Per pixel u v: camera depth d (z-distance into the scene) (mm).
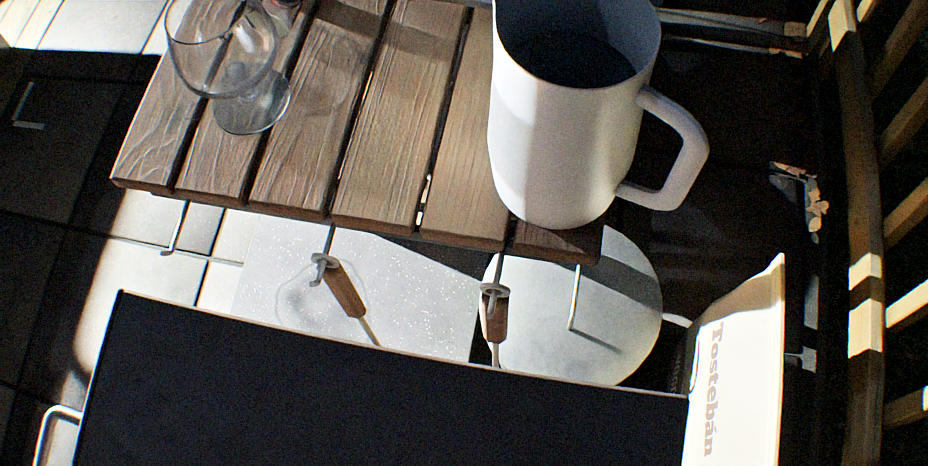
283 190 609
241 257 1516
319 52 668
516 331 1144
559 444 393
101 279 1499
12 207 1585
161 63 673
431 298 1428
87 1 1869
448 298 1427
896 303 1068
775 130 1617
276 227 1498
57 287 1492
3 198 1598
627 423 397
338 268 633
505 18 468
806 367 1388
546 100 423
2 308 1471
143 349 419
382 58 663
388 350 419
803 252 1495
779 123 1625
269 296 1435
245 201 619
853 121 1289
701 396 1070
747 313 1010
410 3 690
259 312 1422
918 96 1064
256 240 1487
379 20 682
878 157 1234
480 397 405
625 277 1174
